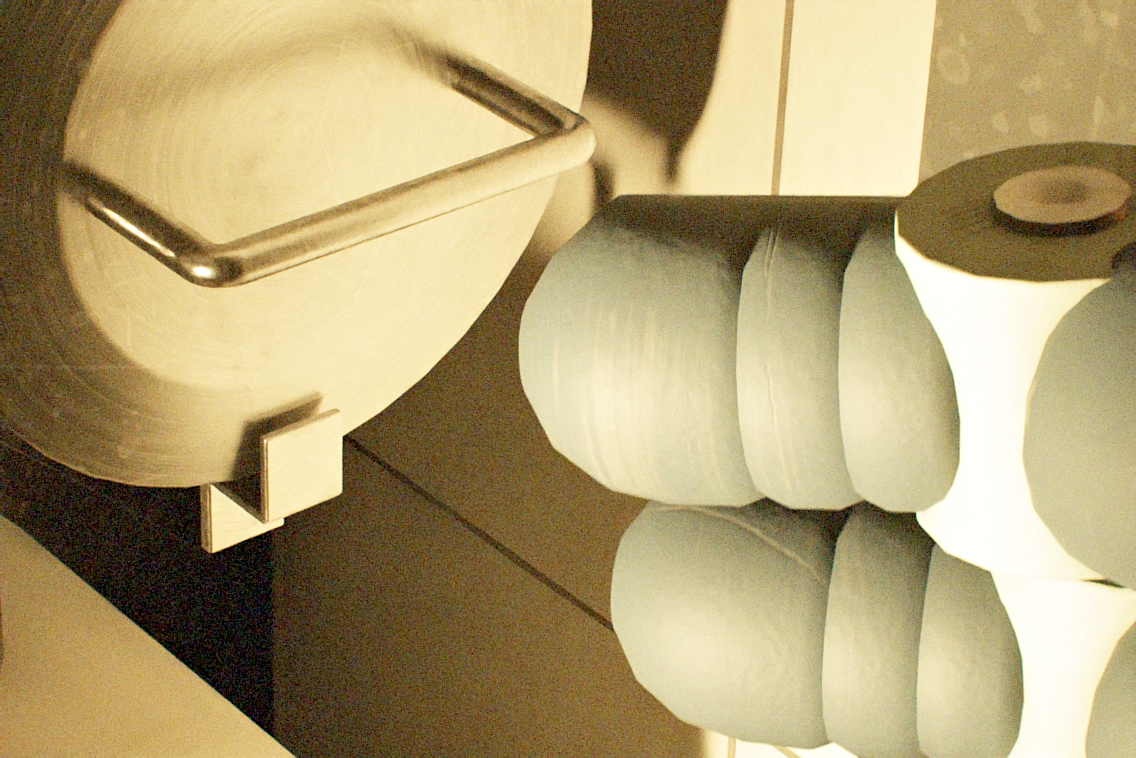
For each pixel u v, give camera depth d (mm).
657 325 114
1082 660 121
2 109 485
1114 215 111
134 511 761
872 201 116
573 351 115
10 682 573
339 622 789
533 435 697
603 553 691
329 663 799
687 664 126
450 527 735
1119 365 105
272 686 819
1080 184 113
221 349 531
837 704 125
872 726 125
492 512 720
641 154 636
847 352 112
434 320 564
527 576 717
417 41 530
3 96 484
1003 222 112
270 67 511
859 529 125
